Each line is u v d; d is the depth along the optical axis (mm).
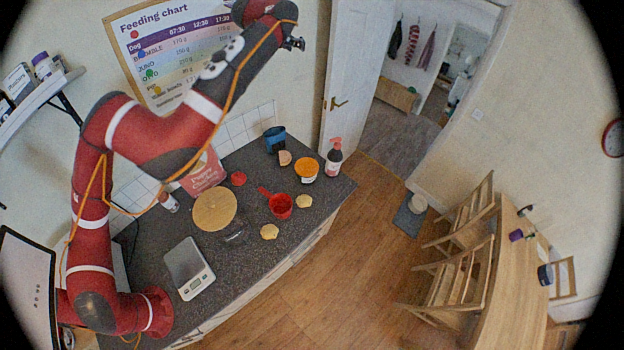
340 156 677
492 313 374
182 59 427
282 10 252
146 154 204
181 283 425
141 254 483
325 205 685
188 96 233
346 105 1227
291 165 821
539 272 370
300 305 1083
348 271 1260
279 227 621
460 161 1158
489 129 826
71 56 139
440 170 1374
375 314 1006
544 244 489
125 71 300
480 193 882
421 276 1166
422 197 1629
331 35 698
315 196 712
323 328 961
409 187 1783
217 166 680
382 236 1453
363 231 1494
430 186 1554
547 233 514
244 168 804
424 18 1756
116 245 445
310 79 975
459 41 3223
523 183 695
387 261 1295
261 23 242
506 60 493
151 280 427
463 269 1127
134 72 328
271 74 759
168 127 222
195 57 457
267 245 574
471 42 2931
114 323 149
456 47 3424
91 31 152
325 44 861
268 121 939
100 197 202
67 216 276
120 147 178
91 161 161
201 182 649
